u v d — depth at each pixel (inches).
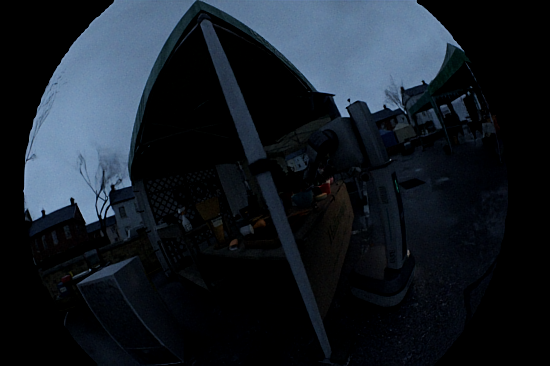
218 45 16.74
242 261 60.30
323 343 18.03
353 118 26.21
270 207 17.56
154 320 25.30
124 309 19.31
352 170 42.83
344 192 67.78
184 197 120.36
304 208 44.52
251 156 17.16
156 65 29.12
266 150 229.88
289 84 79.63
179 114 80.10
